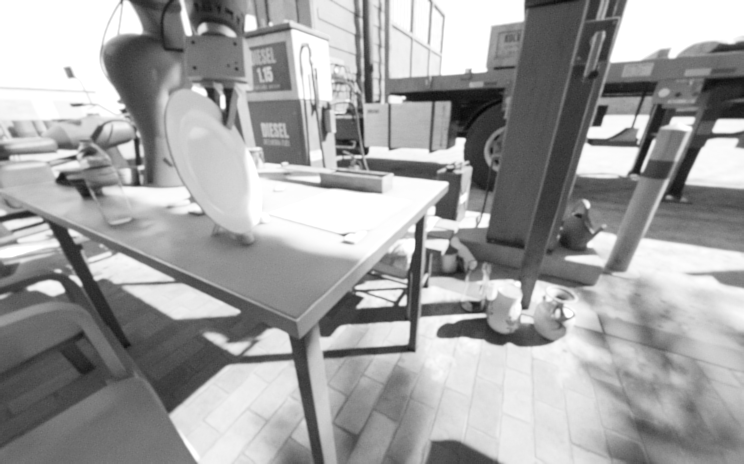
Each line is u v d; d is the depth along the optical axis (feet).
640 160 12.870
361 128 13.336
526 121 4.750
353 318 4.363
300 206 2.163
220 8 1.575
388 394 3.176
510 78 9.287
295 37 6.440
